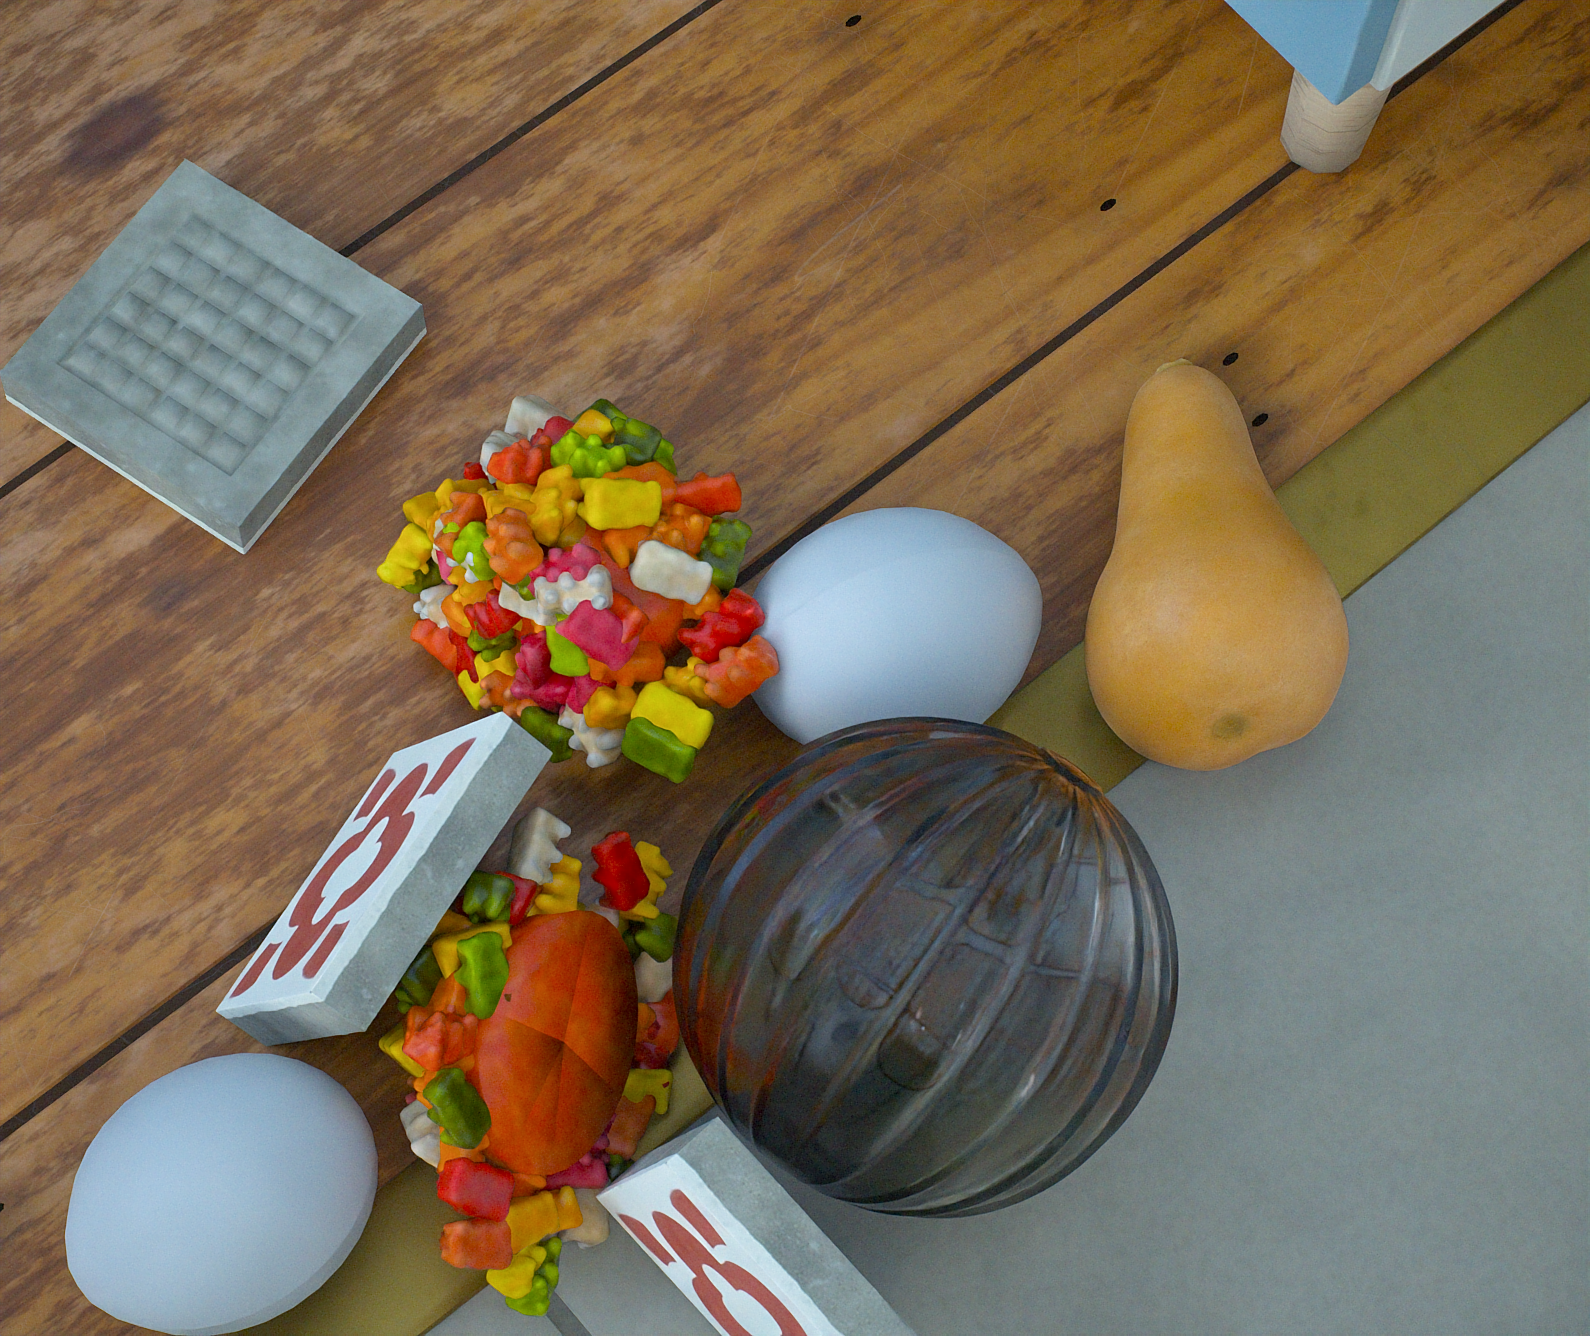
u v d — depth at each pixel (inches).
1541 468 38.12
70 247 38.57
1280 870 36.17
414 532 36.28
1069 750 36.51
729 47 39.88
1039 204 39.20
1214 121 39.72
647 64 39.75
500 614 35.07
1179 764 35.39
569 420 35.91
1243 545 34.63
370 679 36.65
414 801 33.68
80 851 35.78
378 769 36.25
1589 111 39.99
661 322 38.44
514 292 38.53
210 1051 34.99
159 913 35.55
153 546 37.17
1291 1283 34.44
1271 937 35.87
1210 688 34.42
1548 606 37.46
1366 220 39.28
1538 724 36.91
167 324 37.50
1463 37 40.36
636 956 34.90
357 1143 32.77
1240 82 39.95
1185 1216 34.68
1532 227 39.33
